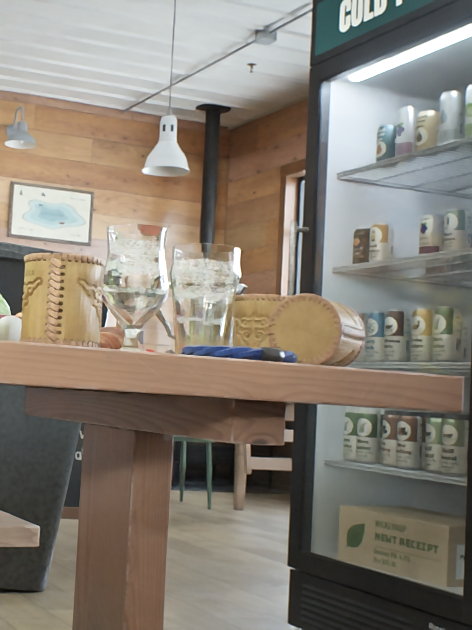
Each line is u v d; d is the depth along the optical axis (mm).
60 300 1025
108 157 8693
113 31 6841
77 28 6860
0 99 8387
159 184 8844
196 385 1014
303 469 3014
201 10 6402
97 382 978
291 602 3025
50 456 3418
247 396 1033
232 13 6417
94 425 1460
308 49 6983
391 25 2796
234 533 5245
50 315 1024
